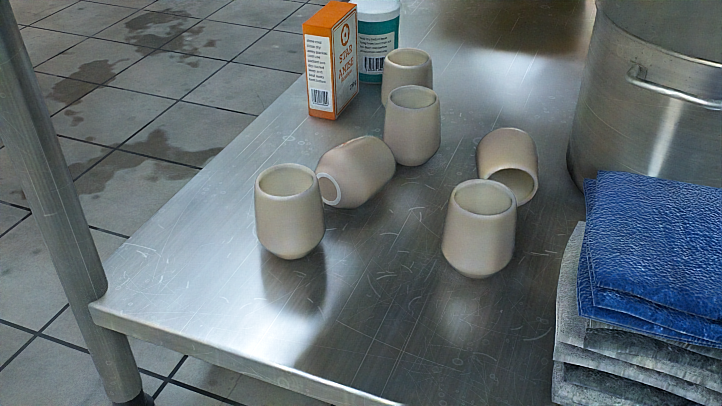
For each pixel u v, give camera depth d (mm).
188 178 1113
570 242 548
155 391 763
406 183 749
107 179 1113
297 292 610
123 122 1269
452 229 586
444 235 603
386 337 565
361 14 889
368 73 940
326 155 681
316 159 792
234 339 565
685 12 765
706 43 781
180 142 1207
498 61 1007
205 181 757
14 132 490
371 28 898
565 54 1024
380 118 870
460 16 1158
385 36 908
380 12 885
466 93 924
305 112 886
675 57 560
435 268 634
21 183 524
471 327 573
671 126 589
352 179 665
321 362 544
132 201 1062
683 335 409
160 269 638
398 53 848
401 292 608
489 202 622
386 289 612
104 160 1161
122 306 599
